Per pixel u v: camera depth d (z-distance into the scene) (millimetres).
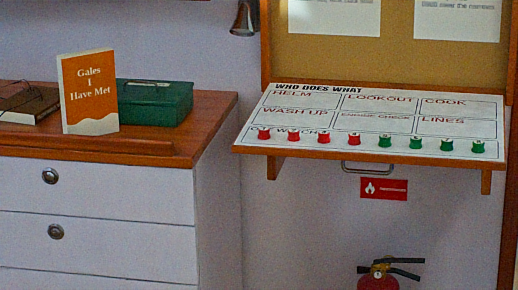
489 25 2435
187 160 2239
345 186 2678
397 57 2509
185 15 2589
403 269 2735
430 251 2700
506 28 2430
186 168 2248
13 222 2395
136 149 2254
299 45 2547
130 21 2624
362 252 2740
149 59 2653
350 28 2505
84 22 2650
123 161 2271
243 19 2458
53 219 2370
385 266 2646
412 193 2648
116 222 2339
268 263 2808
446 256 2696
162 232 2325
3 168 2345
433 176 2620
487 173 2375
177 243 2328
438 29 2463
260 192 2733
